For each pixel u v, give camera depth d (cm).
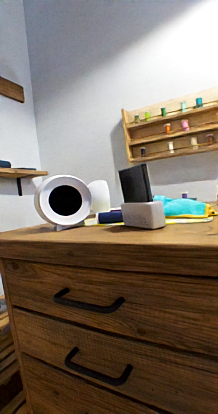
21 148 119.4
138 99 96.6
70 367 28.8
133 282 26.6
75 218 41.0
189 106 85.3
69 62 113.3
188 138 87.0
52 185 38.7
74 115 115.1
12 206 111.3
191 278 23.0
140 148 94.2
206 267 19.5
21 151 119.3
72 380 34.3
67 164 120.7
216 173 84.1
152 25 89.5
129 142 97.0
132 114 97.8
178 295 23.9
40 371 38.4
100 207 56.0
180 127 88.1
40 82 125.1
